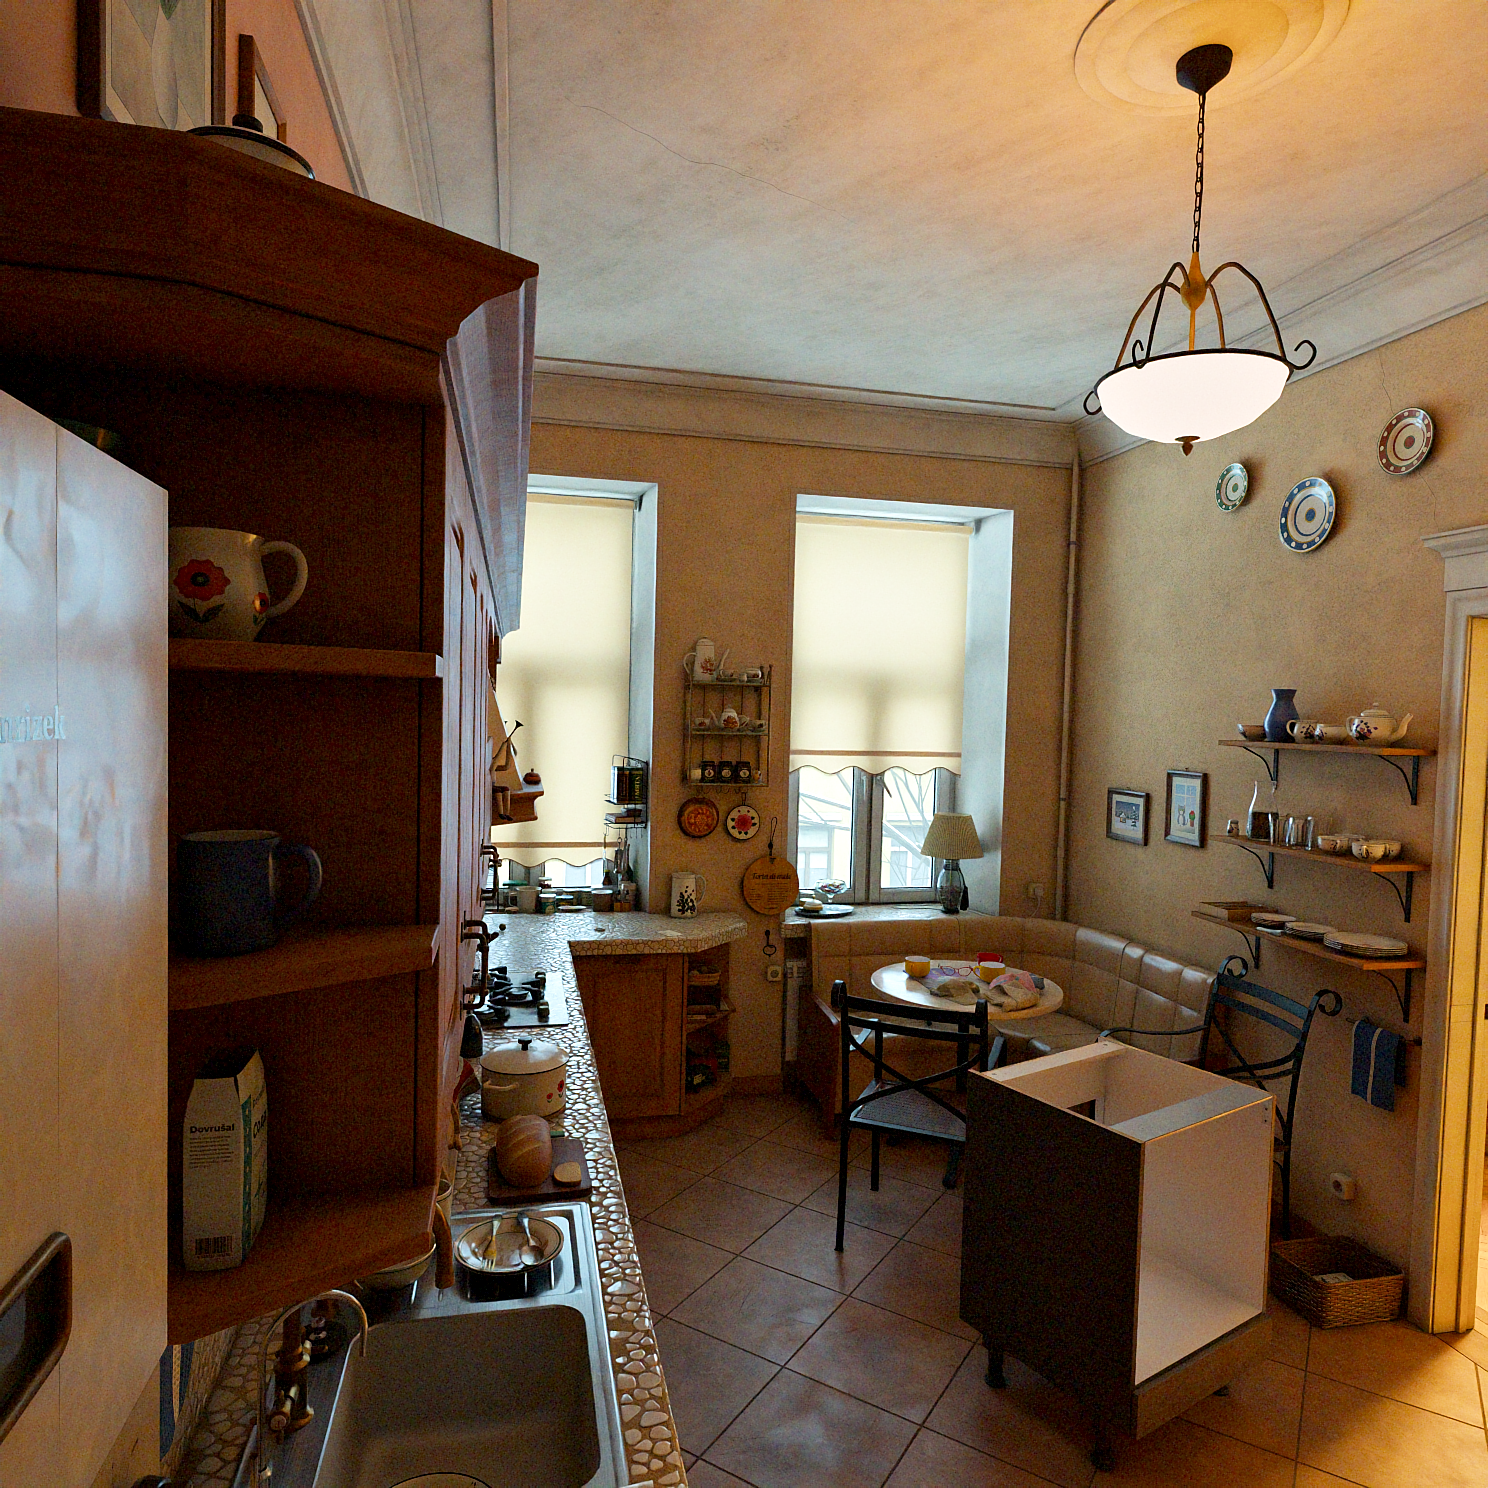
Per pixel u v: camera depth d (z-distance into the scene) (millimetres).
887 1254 3472
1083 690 5056
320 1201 843
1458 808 3027
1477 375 3000
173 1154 830
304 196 634
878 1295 3223
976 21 2068
